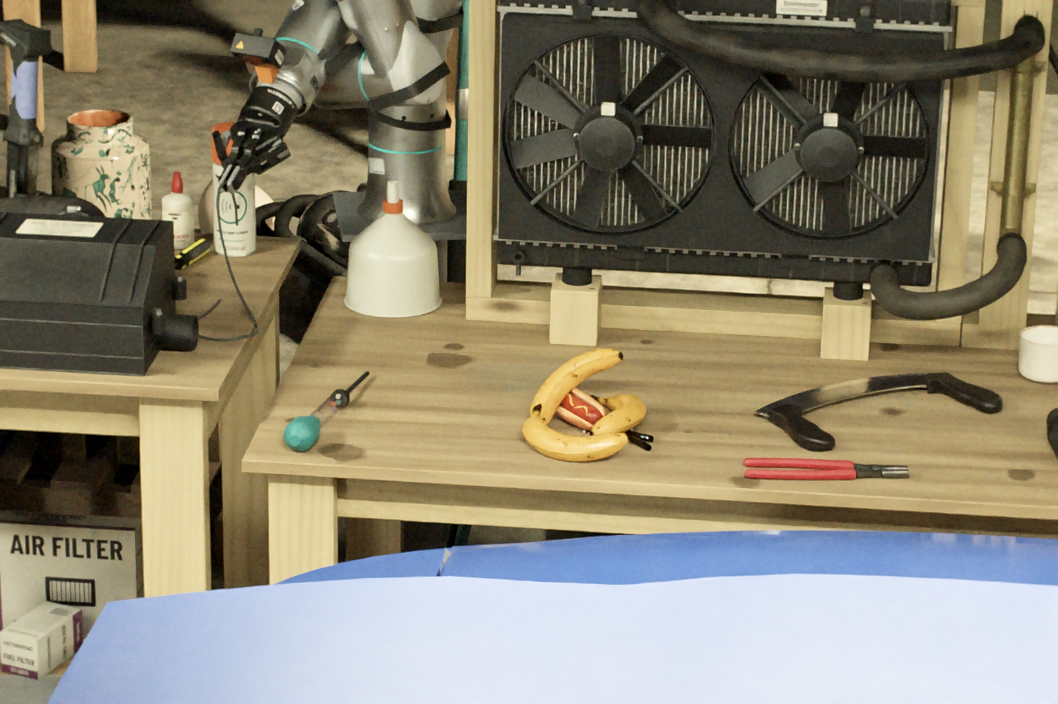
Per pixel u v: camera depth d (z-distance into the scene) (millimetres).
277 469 4132
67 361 4248
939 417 4326
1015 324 4567
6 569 4916
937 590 1888
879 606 1863
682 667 1792
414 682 1781
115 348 4234
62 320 4226
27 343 4244
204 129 8271
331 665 1812
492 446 4193
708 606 1874
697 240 4467
